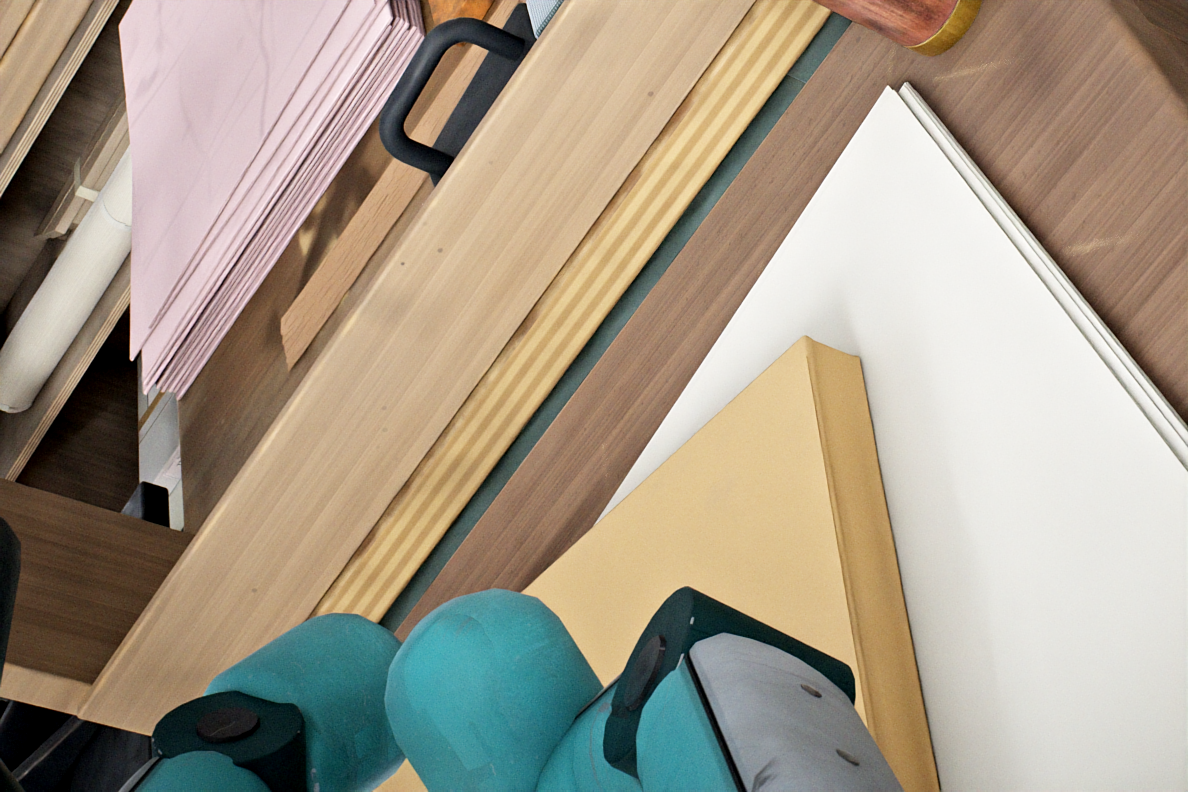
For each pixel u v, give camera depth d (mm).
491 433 1054
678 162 995
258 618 1087
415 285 1001
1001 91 795
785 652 208
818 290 827
